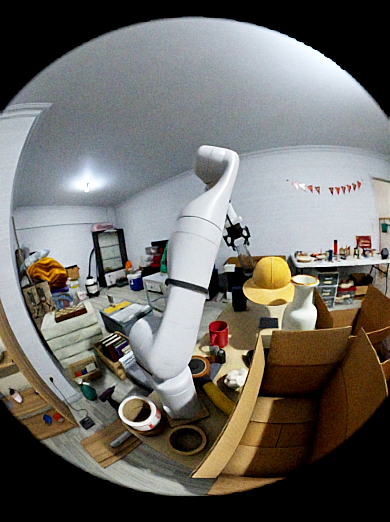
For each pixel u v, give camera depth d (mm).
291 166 1783
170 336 181
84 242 3557
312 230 1847
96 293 3249
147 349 176
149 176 2672
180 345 187
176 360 180
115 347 1153
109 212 4294
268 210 2190
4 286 351
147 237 3819
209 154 277
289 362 227
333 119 600
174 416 224
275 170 1952
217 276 2789
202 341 599
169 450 121
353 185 1200
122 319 1536
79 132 862
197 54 291
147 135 1363
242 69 416
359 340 122
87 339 1181
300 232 1969
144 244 3937
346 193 1336
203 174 314
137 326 223
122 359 961
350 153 1018
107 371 1026
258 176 2136
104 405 611
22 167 707
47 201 2058
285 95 603
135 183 2874
